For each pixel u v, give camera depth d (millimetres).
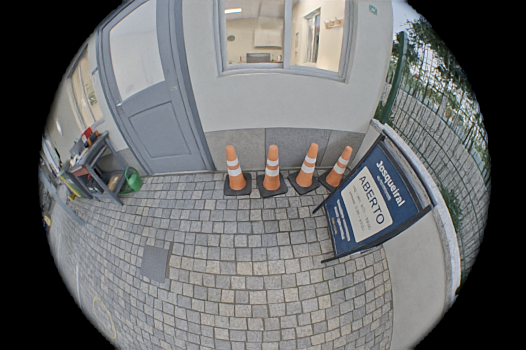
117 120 783
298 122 1086
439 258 236
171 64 612
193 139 1160
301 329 534
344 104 935
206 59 643
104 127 764
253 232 1056
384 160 514
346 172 1470
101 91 460
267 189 1296
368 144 1139
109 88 504
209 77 751
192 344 375
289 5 384
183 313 565
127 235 901
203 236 1012
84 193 905
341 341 385
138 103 760
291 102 948
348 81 782
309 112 1013
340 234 761
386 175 498
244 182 1320
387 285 619
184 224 1068
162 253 869
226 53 697
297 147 1295
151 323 393
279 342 470
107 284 438
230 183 1283
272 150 998
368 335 338
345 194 790
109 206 1082
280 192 1273
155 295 604
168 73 659
